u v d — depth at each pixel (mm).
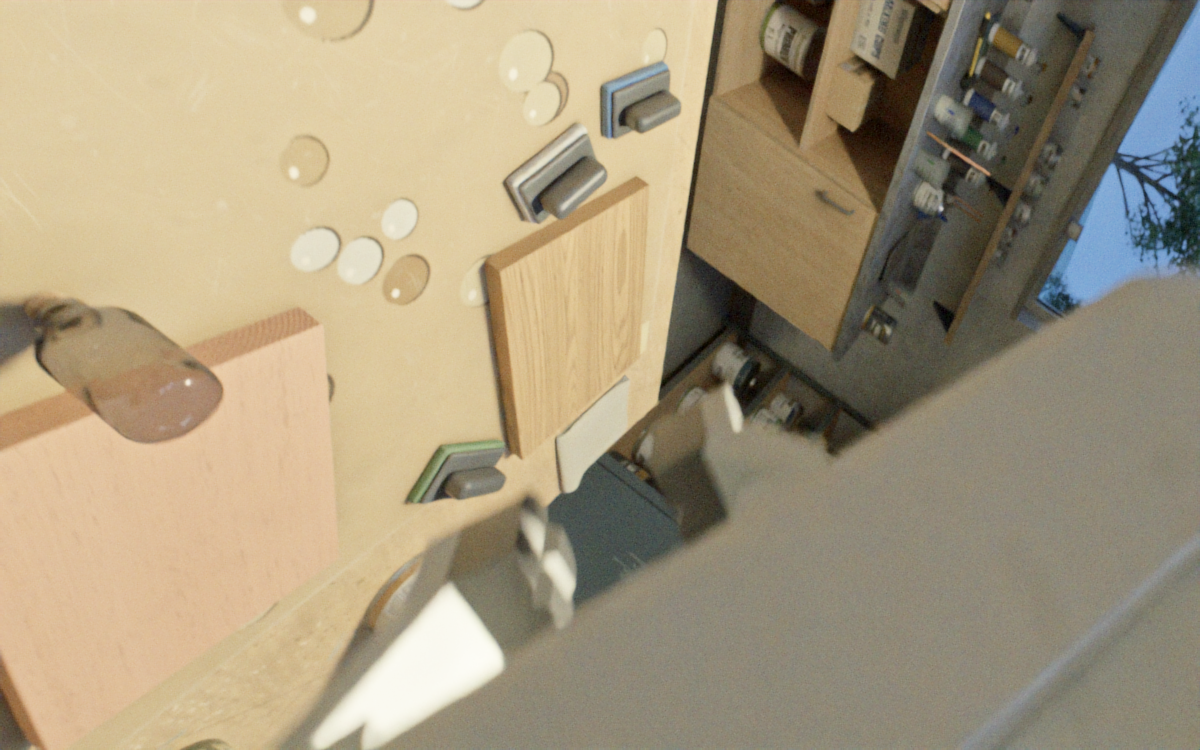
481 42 496
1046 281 2888
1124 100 2287
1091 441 67
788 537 65
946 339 2849
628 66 661
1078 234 2578
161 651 456
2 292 318
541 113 583
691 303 3026
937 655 51
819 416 3584
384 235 494
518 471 814
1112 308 87
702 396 3168
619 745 51
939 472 68
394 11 427
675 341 3053
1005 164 2579
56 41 297
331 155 432
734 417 104
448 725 56
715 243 2470
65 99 308
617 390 945
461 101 503
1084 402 72
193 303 397
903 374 3233
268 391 442
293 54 386
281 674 602
